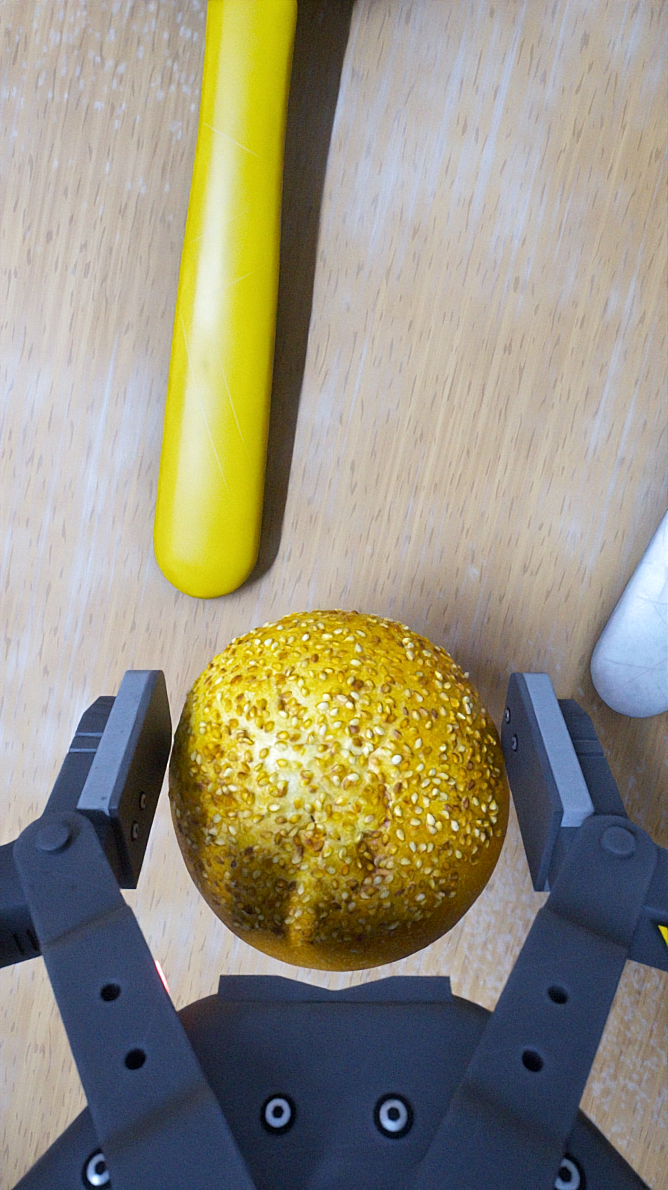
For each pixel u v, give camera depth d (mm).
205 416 209
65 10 210
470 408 231
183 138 216
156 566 232
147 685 149
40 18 210
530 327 229
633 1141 268
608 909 109
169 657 236
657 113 223
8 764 238
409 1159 85
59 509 228
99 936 100
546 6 217
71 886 112
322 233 222
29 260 218
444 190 222
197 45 213
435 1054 94
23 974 247
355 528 234
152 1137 79
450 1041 95
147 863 244
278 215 202
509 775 158
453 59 218
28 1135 255
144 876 245
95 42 212
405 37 216
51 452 226
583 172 224
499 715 244
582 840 119
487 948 255
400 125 219
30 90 213
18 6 210
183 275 204
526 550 238
